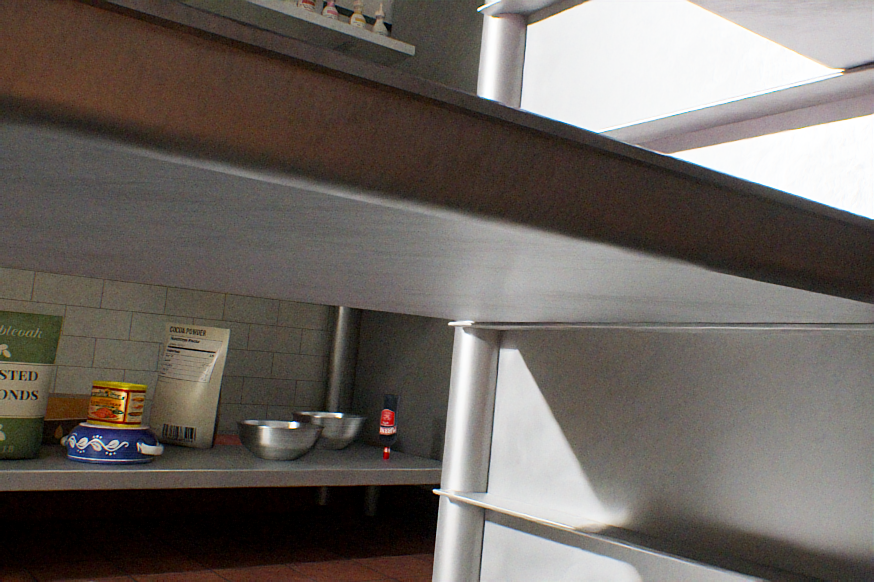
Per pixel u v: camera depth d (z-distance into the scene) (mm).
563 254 229
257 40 148
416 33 2478
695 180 219
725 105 437
